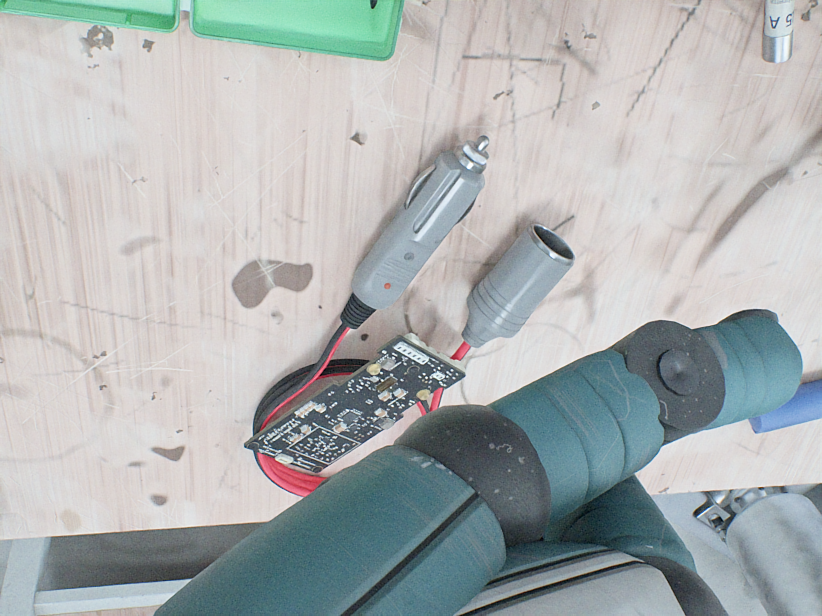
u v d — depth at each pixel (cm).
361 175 32.0
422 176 31.0
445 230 31.8
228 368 36.2
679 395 12.2
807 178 35.7
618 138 33.0
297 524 9.6
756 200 35.9
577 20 29.9
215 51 28.3
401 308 35.9
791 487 164.2
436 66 30.0
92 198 30.6
